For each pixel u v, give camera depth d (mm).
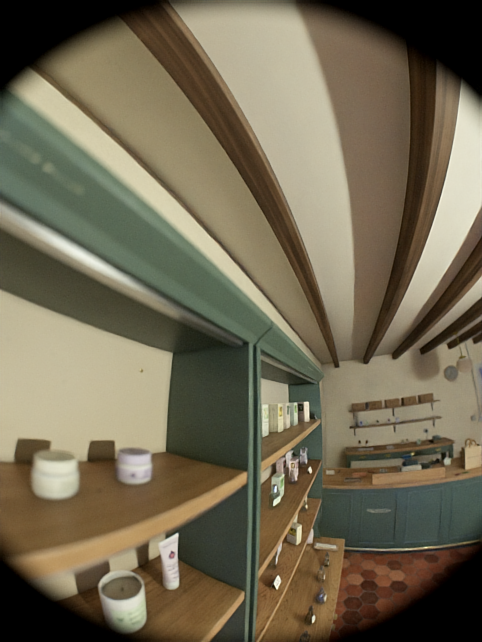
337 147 509
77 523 117
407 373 3172
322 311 1447
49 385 271
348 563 1155
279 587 399
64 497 149
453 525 881
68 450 268
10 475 143
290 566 507
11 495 110
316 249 1017
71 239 151
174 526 179
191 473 324
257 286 1370
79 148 113
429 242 832
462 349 2667
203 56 237
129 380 428
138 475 248
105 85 304
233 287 330
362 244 941
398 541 1108
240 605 218
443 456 2217
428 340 2644
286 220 706
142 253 206
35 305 270
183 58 231
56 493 143
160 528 162
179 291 267
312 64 283
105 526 127
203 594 219
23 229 117
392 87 281
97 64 241
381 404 3115
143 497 206
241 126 397
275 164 601
